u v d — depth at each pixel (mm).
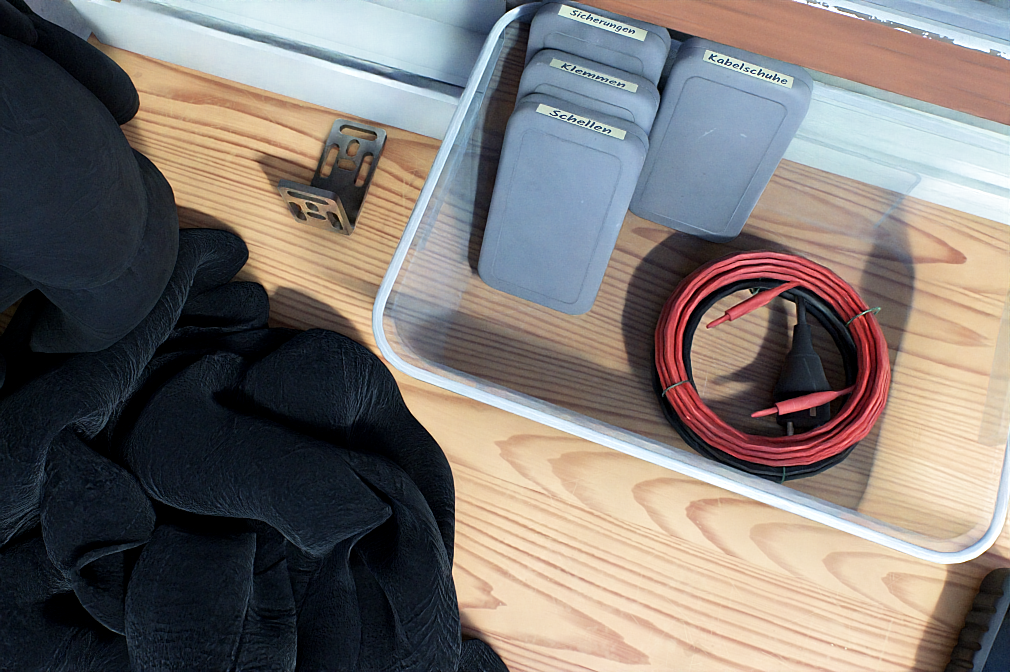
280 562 510
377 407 582
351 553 539
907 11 166
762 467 574
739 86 520
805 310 610
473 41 701
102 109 360
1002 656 536
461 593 575
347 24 705
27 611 460
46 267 331
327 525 477
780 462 545
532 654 564
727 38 185
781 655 566
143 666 455
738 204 598
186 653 439
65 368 471
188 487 488
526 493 595
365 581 502
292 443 493
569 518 591
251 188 661
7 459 445
